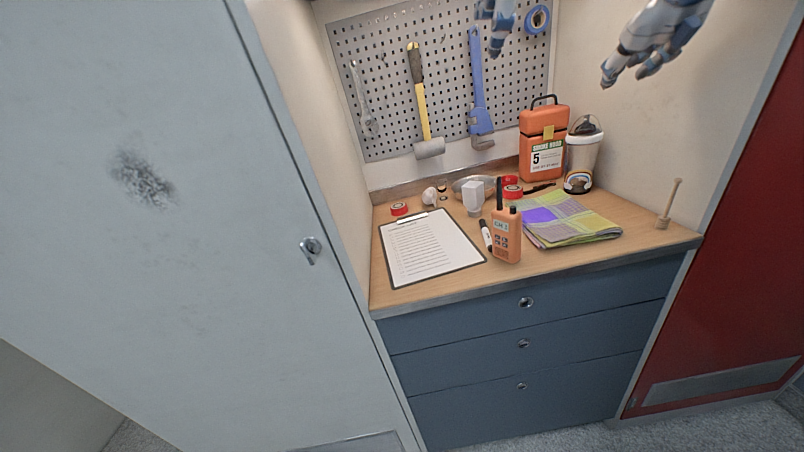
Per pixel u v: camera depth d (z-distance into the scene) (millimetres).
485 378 725
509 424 880
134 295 486
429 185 966
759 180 461
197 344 565
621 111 615
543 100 850
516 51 775
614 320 637
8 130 337
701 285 591
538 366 714
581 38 682
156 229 422
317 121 484
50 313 492
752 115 404
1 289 457
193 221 420
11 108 325
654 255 515
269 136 364
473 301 566
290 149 385
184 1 288
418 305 537
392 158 917
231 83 329
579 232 563
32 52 300
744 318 668
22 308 482
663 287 589
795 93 389
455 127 872
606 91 643
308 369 639
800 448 827
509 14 369
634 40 384
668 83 502
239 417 726
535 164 810
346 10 705
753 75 386
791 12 339
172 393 647
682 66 473
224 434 766
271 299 516
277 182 398
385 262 657
